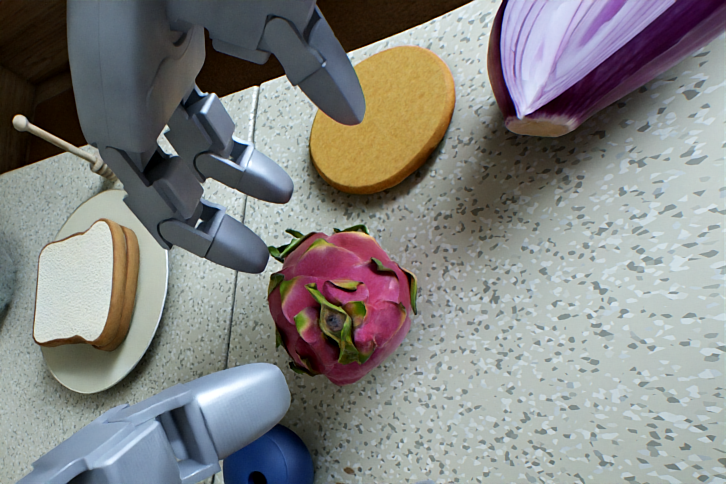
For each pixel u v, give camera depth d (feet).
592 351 0.806
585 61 0.736
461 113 0.976
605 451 0.784
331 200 1.131
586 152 0.849
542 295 0.854
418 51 1.002
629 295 0.791
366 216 1.072
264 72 2.537
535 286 0.861
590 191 0.837
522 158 0.900
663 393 0.760
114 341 1.439
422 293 0.978
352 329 0.757
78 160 1.816
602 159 0.836
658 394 0.762
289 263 0.930
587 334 0.812
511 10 0.772
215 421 0.492
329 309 0.726
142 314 1.447
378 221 1.054
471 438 0.893
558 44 0.774
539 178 0.880
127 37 0.650
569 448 0.808
